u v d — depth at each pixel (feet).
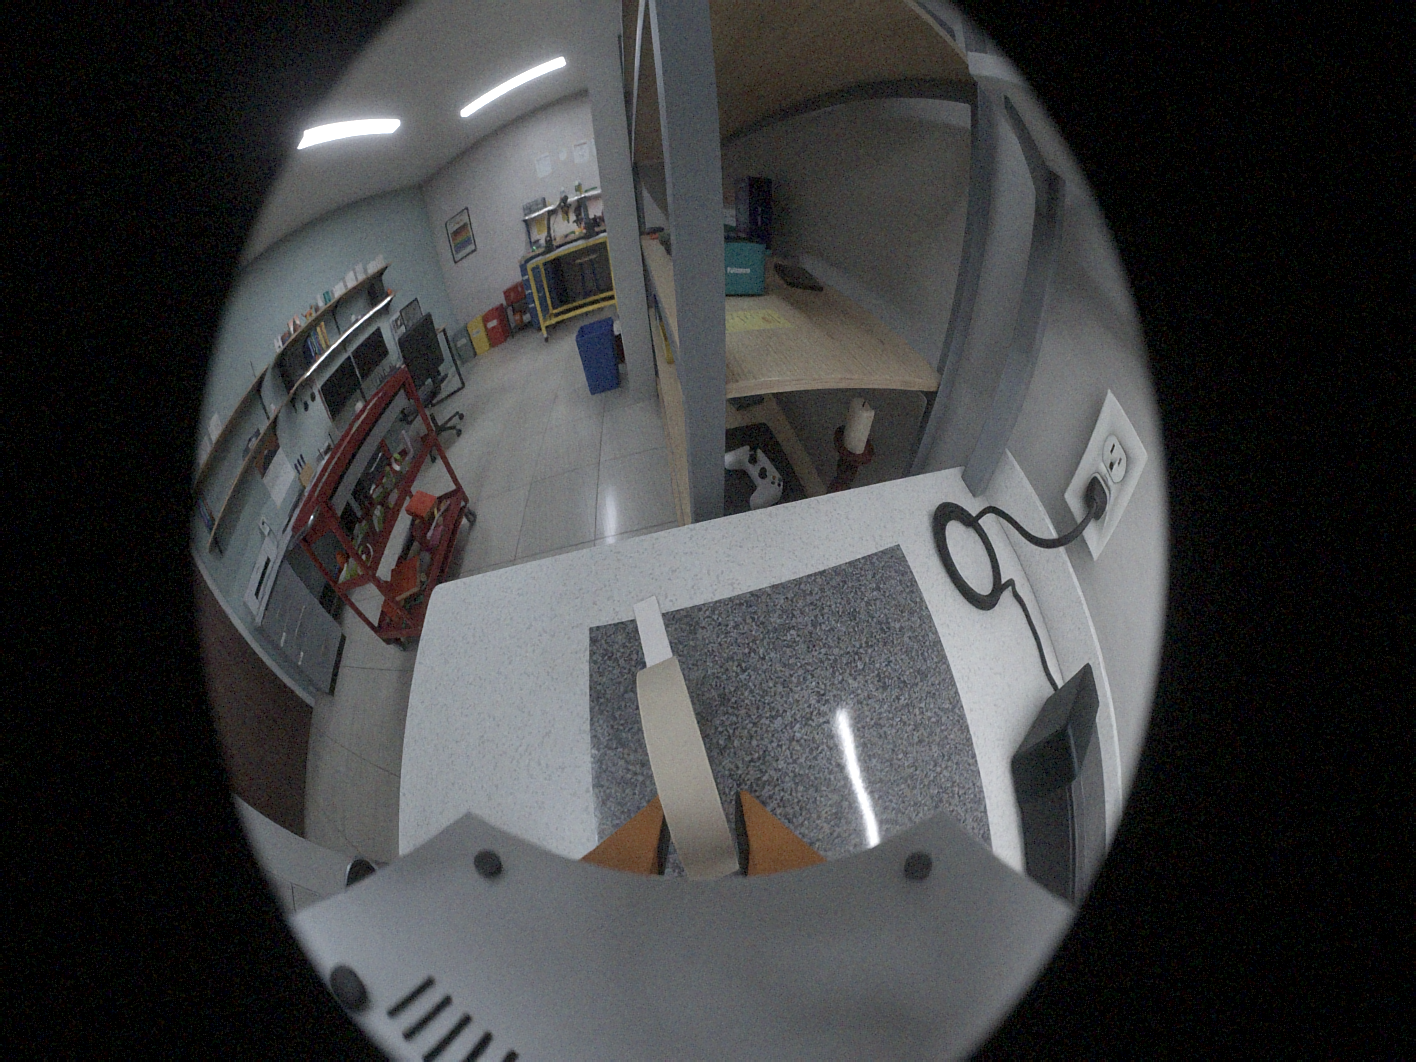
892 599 0.605
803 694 0.533
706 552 0.743
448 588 0.755
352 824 1.514
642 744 0.517
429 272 7.912
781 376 0.798
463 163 5.944
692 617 0.652
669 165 0.417
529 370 8.531
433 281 8.356
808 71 0.562
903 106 0.412
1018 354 0.388
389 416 2.600
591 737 0.527
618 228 4.023
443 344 9.918
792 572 0.687
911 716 0.454
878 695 0.498
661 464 5.061
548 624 0.673
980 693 0.419
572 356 8.446
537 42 2.042
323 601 3.459
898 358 0.904
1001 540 0.623
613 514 4.555
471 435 6.836
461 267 9.210
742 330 1.008
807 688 0.538
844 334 1.004
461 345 10.871
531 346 10.045
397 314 5.526
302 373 2.098
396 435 7.215
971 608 0.540
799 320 1.077
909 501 0.764
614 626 0.656
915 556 0.659
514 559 4.288
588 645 0.638
